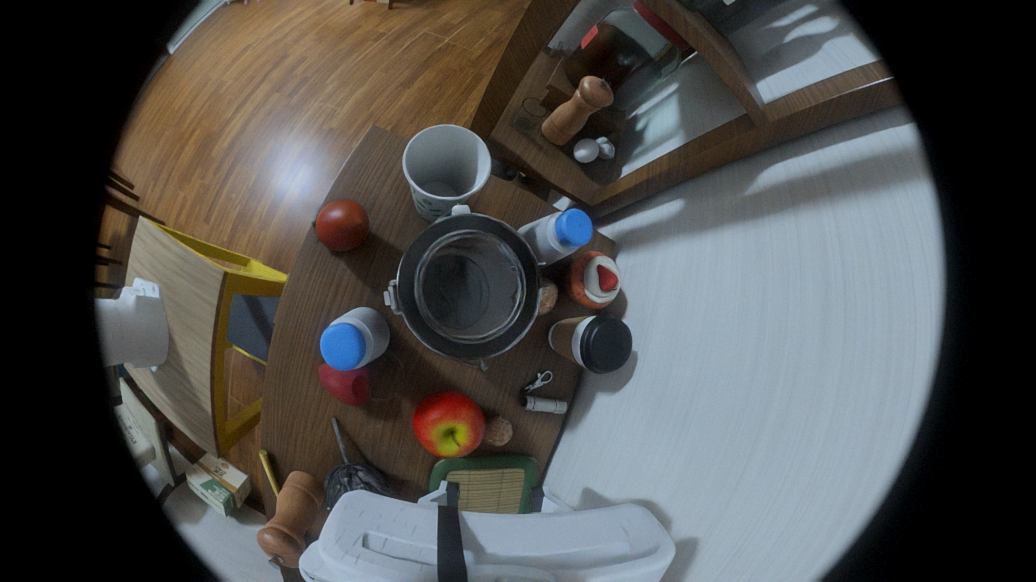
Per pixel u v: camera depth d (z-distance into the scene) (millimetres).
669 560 63
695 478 163
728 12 192
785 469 92
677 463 189
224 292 255
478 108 311
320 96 922
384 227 290
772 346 155
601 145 459
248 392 707
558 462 341
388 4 1011
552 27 169
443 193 314
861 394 57
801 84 128
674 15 113
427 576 61
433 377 298
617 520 112
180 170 497
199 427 168
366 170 284
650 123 457
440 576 57
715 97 288
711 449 166
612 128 440
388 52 1071
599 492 249
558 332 323
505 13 1419
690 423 201
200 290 217
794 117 126
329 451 232
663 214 355
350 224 219
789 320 146
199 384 192
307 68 867
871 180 65
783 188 174
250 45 606
